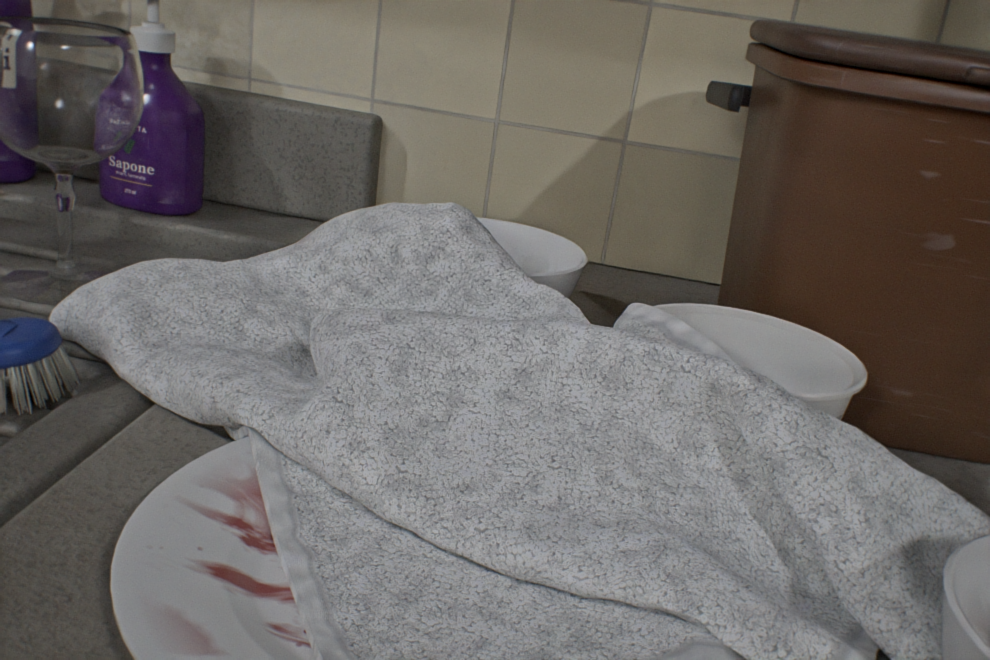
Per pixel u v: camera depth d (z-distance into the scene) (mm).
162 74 698
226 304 484
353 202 752
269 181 758
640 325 417
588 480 353
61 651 287
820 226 463
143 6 754
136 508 361
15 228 702
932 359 479
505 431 367
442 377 381
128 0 754
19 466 377
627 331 386
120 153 708
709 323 478
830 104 444
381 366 378
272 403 376
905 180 447
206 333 472
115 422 422
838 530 340
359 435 356
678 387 374
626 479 357
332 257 519
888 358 482
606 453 362
